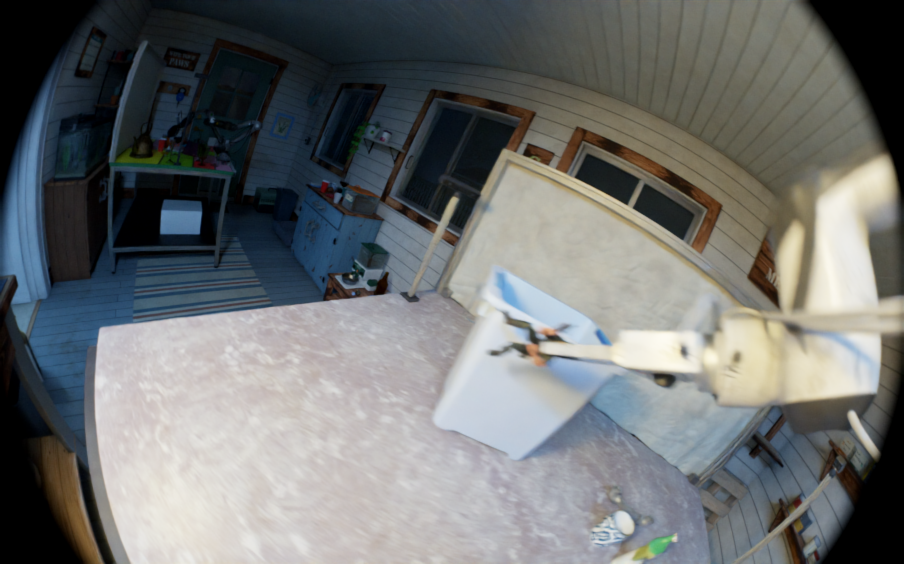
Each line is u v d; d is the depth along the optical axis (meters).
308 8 1.236
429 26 1.339
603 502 0.495
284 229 2.910
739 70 0.377
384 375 0.635
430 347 0.838
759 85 0.343
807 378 0.054
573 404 0.471
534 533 0.380
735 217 0.939
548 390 0.472
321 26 1.599
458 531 0.348
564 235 0.979
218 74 1.743
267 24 1.529
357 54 2.258
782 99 0.280
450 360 0.823
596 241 0.916
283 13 1.304
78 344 0.439
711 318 0.677
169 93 1.360
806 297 0.063
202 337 0.419
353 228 2.145
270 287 1.970
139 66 0.468
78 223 0.504
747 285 0.926
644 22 0.535
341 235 2.087
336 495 0.325
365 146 2.455
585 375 0.446
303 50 2.365
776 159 0.553
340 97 2.747
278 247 2.594
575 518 0.434
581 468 0.596
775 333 0.114
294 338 0.585
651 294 0.811
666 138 1.116
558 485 0.518
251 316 0.560
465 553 0.311
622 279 0.868
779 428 0.685
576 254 0.959
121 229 1.008
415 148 2.174
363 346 0.693
